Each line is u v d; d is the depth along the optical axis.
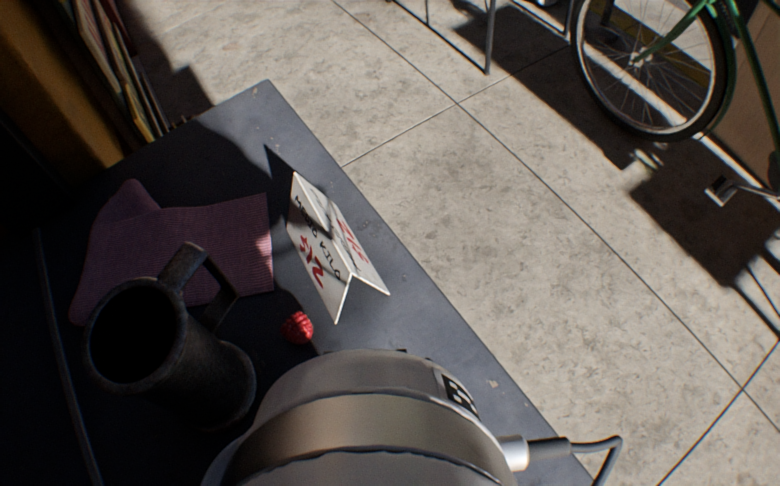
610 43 2.035
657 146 1.689
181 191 0.395
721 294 1.352
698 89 1.851
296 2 2.374
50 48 0.403
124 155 0.545
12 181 0.339
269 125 0.427
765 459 1.070
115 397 0.300
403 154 1.741
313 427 0.090
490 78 1.935
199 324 0.246
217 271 0.248
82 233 0.380
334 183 0.385
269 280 0.339
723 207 1.523
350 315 0.324
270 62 2.104
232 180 0.396
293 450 0.084
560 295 1.406
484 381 0.293
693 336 1.292
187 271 0.225
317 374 0.138
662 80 1.888
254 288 0.336
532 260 1.476
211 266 0.246
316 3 2.350
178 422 0.290
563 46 2.033
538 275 1.447
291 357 0.311
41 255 0.366
